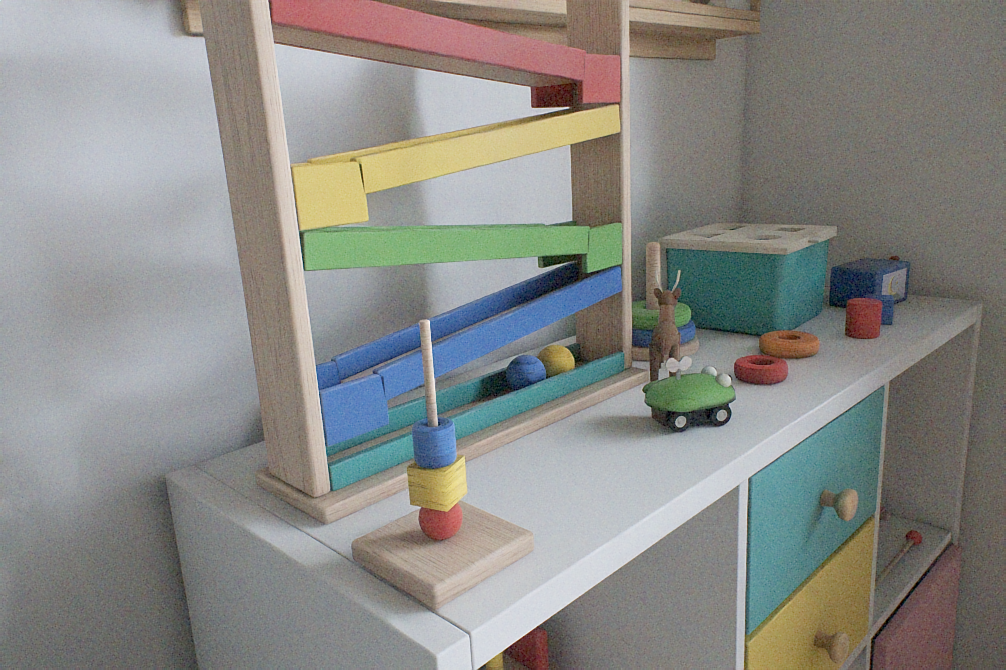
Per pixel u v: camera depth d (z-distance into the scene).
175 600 0.726
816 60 1.234
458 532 0.514
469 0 0.762
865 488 0.883
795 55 1.255
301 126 0.746
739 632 0.701
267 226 0.536
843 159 1.237
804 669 0.825
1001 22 1.057
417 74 0.834
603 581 0.806
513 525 0.519
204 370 0.712
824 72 1.229
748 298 0.992
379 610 0.461
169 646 0.729
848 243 1.260
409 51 0.593
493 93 0.917
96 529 0.666
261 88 0.503
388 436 0.694
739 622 0.698
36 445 0.624
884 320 1.021
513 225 0.774
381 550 0.498
